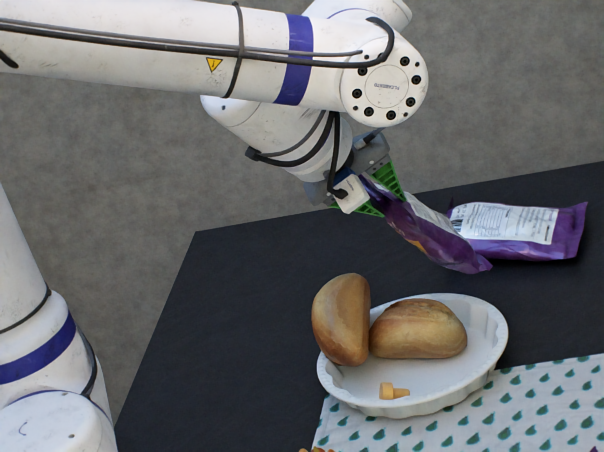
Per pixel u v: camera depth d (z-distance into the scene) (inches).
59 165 110.79
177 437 77.15
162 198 110.95
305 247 93.40
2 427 60.35
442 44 100.72
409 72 55.75
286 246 94.29
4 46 51.89
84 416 59.38
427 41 100.78
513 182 93.55
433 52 101.15
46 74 53.52
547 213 85.05
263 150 63.33
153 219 112.08
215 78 54.50
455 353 75.53
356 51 54.78
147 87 54.89
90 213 112.69
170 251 113.42
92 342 119.43
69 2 52.48
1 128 109.82
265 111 60.81
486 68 101.16
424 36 100.61
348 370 77.92
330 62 53.83
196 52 53.01
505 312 79.41
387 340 75.81
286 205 109.60
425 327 74.85
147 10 53.41
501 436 69.16
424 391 73.98
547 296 79.67
